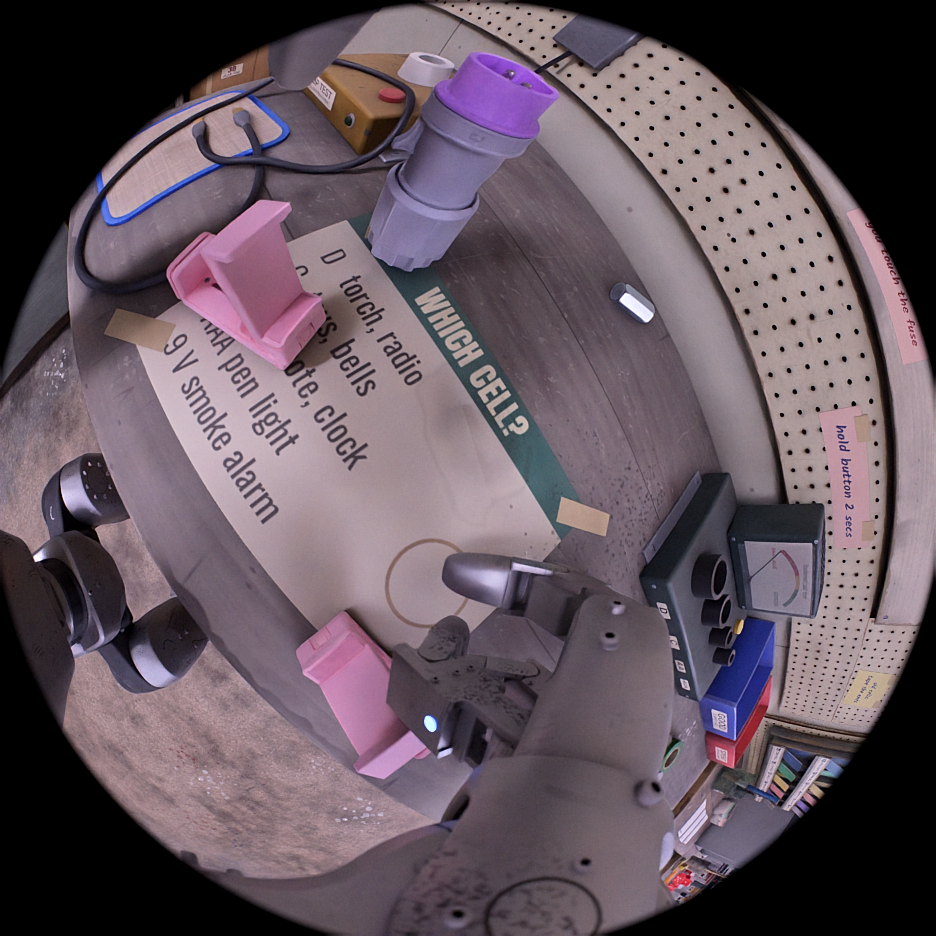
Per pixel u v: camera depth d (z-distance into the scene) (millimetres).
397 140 117
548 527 265
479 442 243
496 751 77
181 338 157
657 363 350
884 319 116
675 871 567
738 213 203
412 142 120
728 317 299
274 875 662
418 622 216
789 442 296
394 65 171
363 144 194
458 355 240
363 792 965
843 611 277
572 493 278
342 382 204
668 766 336
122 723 575
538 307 276
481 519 240
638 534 315
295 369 191
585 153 288
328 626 172
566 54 162
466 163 123
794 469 306
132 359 141
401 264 211
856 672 251
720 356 337
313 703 181
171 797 579
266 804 780
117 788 431
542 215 292
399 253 193
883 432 172
